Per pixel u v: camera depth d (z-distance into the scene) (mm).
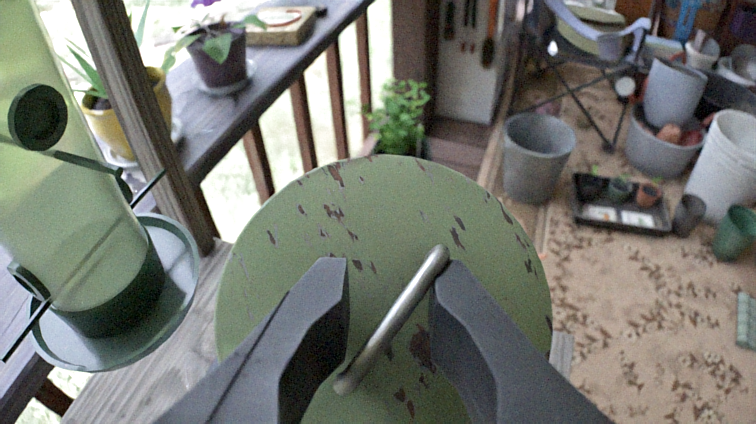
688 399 1093
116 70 325
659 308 1306
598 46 1515
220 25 684
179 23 5333
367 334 158
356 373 129
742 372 1123
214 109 694
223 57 642
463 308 125
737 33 2139
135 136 376
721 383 1110
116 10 300
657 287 1360
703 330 1237
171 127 612
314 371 127
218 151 642
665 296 1333
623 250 1473
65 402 592
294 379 113
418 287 135
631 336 1248
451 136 1945
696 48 2107
